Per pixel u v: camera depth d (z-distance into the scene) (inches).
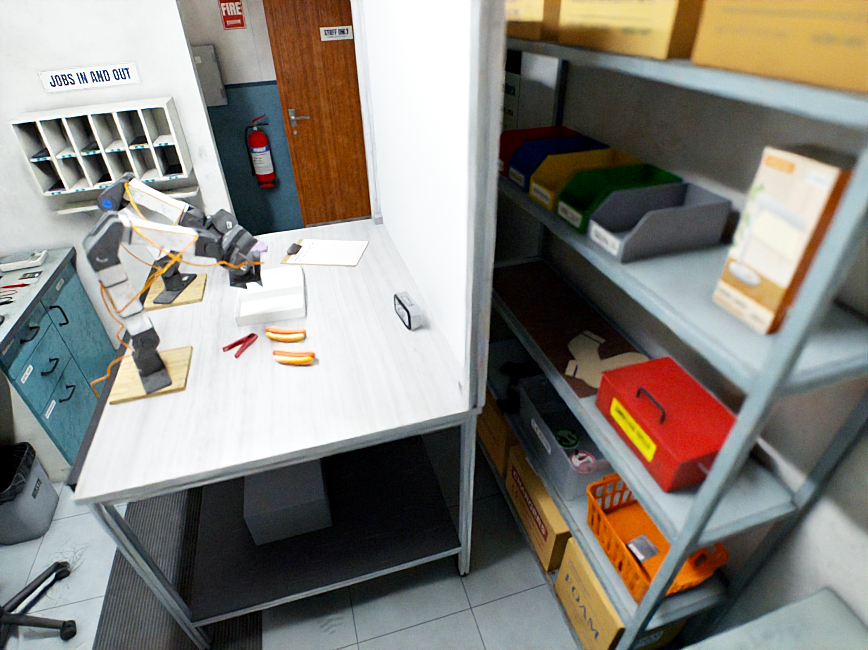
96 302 99.31
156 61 79.30
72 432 82.33
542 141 51.63
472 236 35.96
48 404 76.81
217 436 44.76
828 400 33.06
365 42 69.41
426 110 46.67
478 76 29.56
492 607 63.42
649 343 51.60
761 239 27.24
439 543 62.02
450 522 64.47
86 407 88.71
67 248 91.00
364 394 48.90
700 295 32.19
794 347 22.40
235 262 51.26
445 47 38.24
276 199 152.01
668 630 50.81
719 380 42.81
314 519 62.64
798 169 24.31
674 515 35.66
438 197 48.31
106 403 49.05
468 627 61.45
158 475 41.17
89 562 69.87
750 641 32.28
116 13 74.15
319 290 66.40
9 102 76.42
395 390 49.25
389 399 48.18
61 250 90.35
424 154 50.37
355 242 78.39
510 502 71.03
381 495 68.35
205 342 57.20
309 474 63.79
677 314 30.51
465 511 57.40
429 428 47.21
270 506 59.86
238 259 51.75
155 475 41.17
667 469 36.43
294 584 58.09
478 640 60.11
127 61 78.12
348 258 73.70
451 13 35.60
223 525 65.00
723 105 37.06
